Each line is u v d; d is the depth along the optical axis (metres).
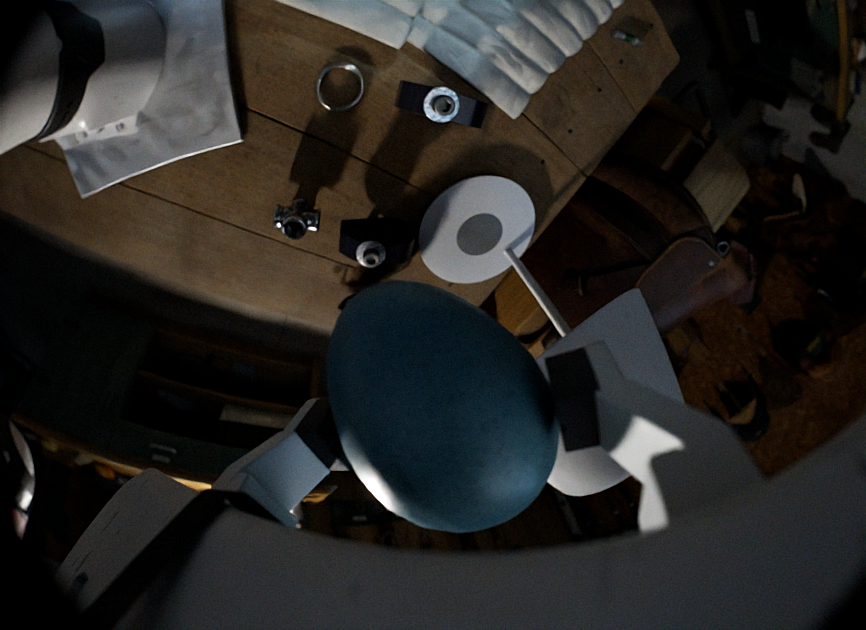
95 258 0.745
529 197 0.409
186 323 1.187
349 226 0.332
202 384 1.351
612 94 0.342
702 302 0.456
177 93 0.180
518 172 0.395
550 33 0.261
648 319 0.190
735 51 0.838
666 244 0.441
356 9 0.192
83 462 0.398
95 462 0.468
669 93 1.140
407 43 0.247
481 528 0.054
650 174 0.443
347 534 1.227
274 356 1.470
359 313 0.059
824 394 0.922
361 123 0.292
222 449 0.890
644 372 0.164
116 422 0.597
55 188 0.144
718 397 1.593
